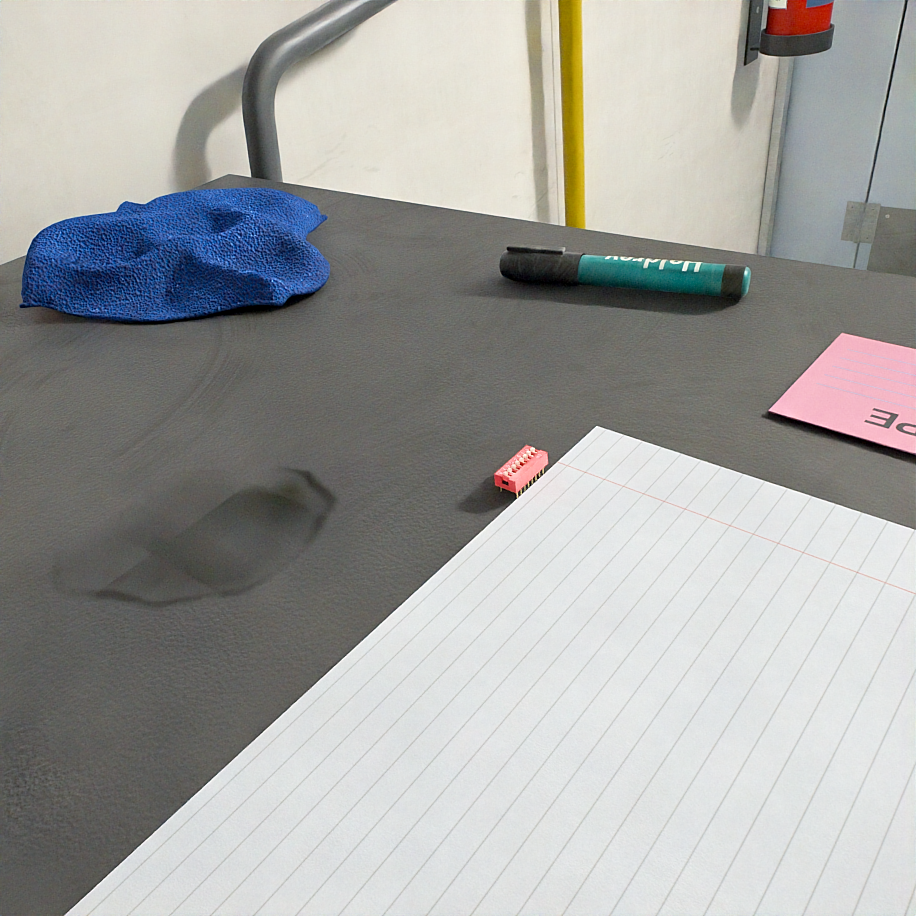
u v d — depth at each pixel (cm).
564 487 31.6
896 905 18.5
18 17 58.7
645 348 39.5
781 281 43.5
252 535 31.2
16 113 60.3
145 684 26.0
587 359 39.3
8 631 28.6
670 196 152.8
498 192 109.7
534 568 28.2
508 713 23.6
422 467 33.7
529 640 25.6
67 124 63.2
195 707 25.0
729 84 159.4
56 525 33.2
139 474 35.5
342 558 29.7
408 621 26.8
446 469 33.4
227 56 72.3
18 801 23.1
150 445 37.3
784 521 28.7
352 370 40.9
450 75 95.7
